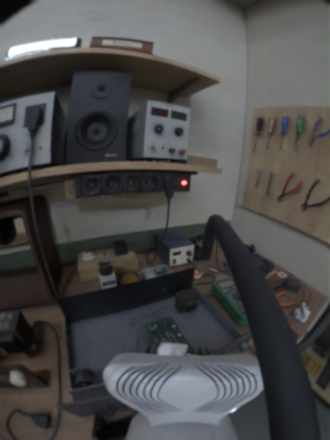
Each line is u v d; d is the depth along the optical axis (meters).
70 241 0.645
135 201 0.729
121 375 0.065
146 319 0.446
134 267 0.660
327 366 0.721
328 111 0.376
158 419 0.058
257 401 0.715
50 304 0.440
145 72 0.368
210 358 0.079
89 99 0.315
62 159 0.426
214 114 0.708
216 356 0.081
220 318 0.449
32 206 0.269
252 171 0.842
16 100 0.160
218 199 0.963
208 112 0.689
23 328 0.250
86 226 0.660
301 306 0.478
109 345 0.351
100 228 0.697
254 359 0.077
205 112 0.683
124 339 0.376
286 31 0.274
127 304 0.459
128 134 0.505
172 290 0.526
